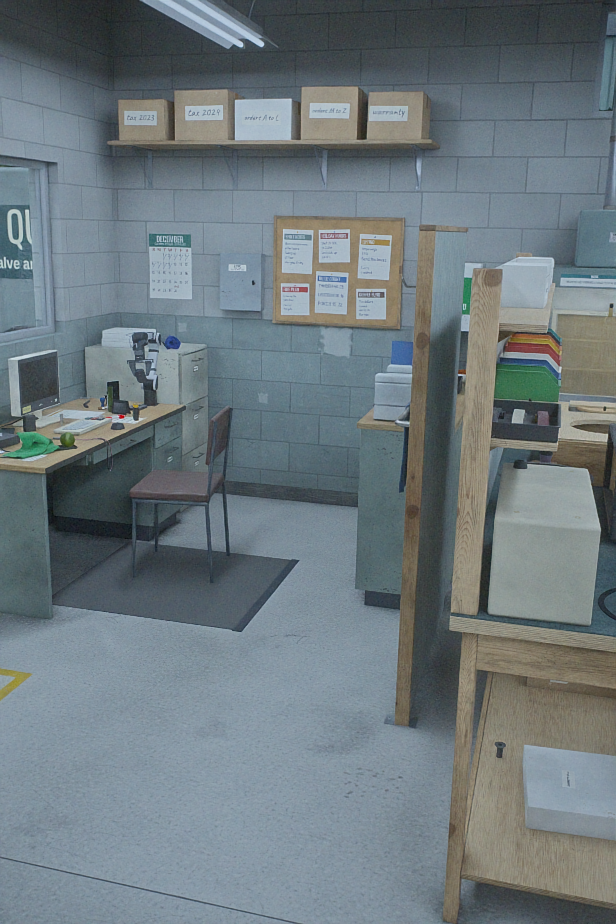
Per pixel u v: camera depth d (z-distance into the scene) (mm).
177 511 5882
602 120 5141
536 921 2446
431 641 3970
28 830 2769
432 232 2945
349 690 3654
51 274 5499
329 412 5978
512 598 2162
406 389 4249
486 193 5398
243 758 3169
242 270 5823
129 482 5260
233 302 5890
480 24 5192
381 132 5149
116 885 2546
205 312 6045
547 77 5164
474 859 2443
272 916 2443
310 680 3728
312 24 5436
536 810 2557
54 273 5503
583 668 2172
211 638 4090
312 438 6053
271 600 4523
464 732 2291
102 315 6015
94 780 3025
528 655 2201
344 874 2609
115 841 2728
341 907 2481
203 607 4413
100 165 5819
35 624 4195
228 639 4084
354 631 4193
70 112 5419
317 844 2734
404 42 5322
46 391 4950
